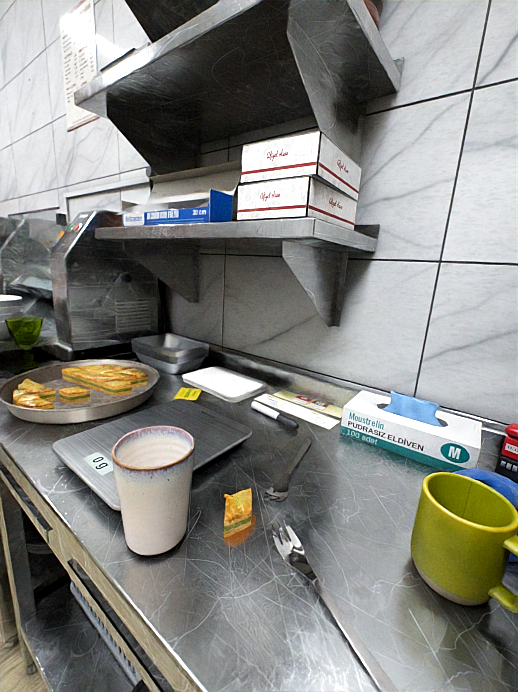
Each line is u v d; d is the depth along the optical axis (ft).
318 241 1.711
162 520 1.100
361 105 2.205
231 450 1.841
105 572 1.088
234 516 1.243
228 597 1.024
